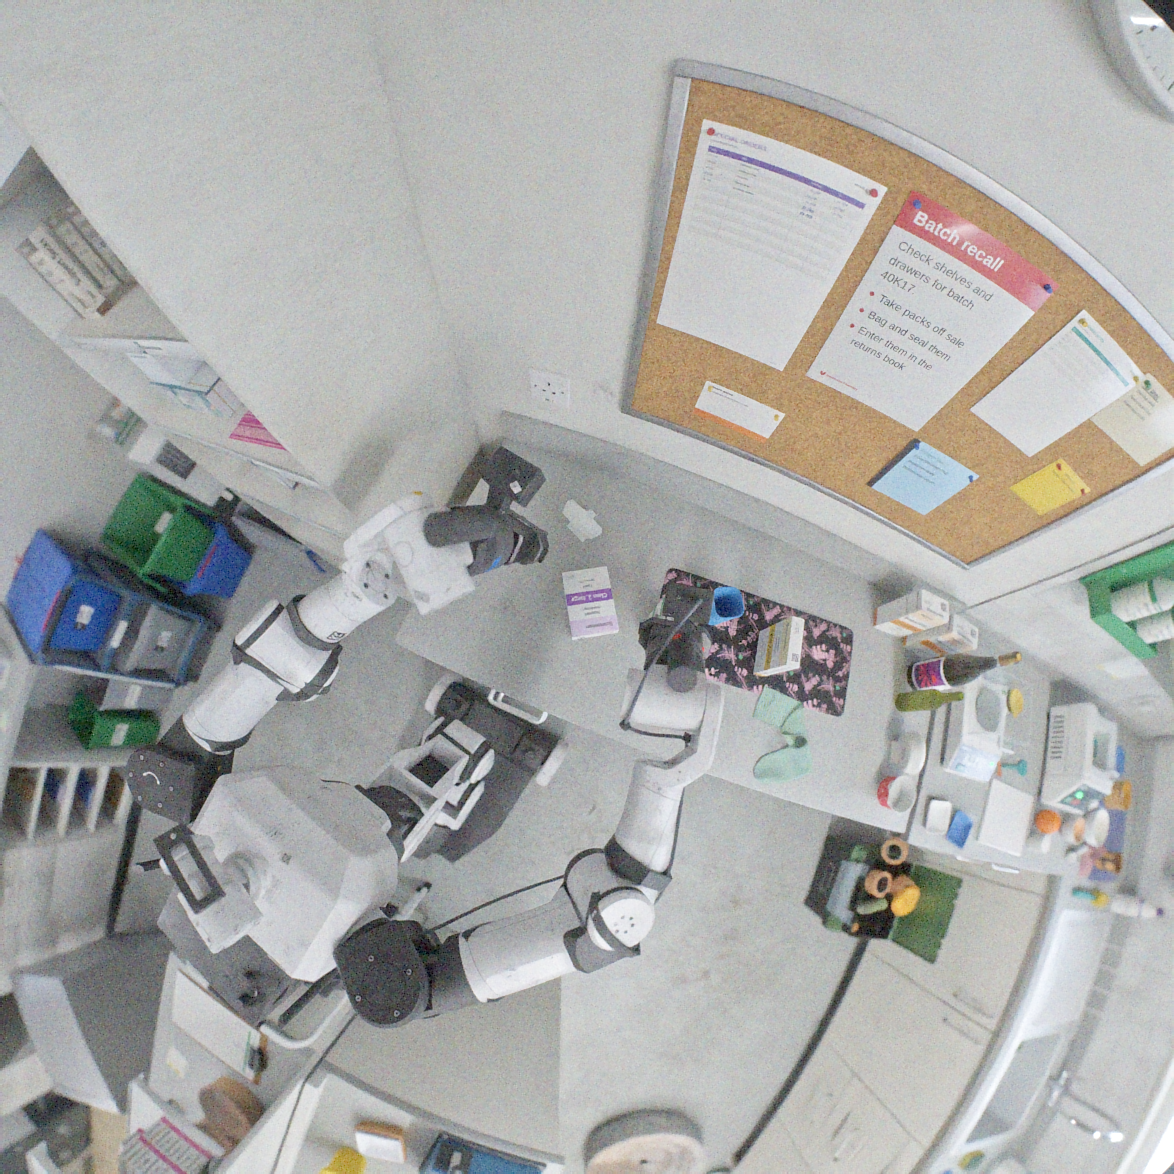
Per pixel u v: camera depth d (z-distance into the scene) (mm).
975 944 748
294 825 385
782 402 566
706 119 247
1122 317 157
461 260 538
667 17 162
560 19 182
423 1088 570
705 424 690
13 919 583
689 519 911
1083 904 530
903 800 687
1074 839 560
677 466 854
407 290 546
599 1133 971
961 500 525
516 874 1458
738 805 1536
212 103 144
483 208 438
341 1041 612
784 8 121
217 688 411
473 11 179
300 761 1579
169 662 1492
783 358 492
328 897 339
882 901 1046
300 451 505
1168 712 499
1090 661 608
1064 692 756
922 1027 713
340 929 338
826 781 730
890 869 1152
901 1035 761
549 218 431
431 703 1494
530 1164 430
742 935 1351
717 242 378
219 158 189
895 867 1133
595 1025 1230
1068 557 461
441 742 969
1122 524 332
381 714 1655
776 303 420
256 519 1724
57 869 865
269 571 1859
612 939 336
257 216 265
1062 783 603
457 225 474
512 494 453
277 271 329
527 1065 759
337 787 555
